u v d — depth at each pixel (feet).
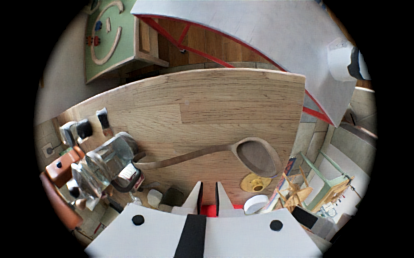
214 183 0.874
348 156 1.874
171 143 0.761
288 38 0.716
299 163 4.060
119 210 1.943
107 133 0.824
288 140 0.641
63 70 1.002
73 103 1.531
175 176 0.900
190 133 0.709
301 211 0.222
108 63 1.600
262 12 0.646
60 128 0.605
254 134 0.657
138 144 0.815
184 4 0.700
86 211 1.387
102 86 2.486
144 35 2.146
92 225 1.347
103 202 2.110
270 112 0.589
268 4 0.579
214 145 0.723
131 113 0.709
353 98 1.501
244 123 0.639
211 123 0.665
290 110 0.563
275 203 5.493
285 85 0.512
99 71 1.683
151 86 0.615
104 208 2.070
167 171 0.888
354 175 1.384
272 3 0.560
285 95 0.535
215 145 0.722
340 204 1.596
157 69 3.282
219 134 0.687
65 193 0.968
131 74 3.418
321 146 3.546
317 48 0.655
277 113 0.585
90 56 1.518
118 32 1.279
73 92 1.479
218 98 0.601
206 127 0.679
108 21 1.134
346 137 2.074
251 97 0.574
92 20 1.046
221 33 0.892
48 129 0.810
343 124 2.569
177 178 0.907
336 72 0.626
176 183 0.941
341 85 0.719
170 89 0.611
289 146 0.657
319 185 3.257
